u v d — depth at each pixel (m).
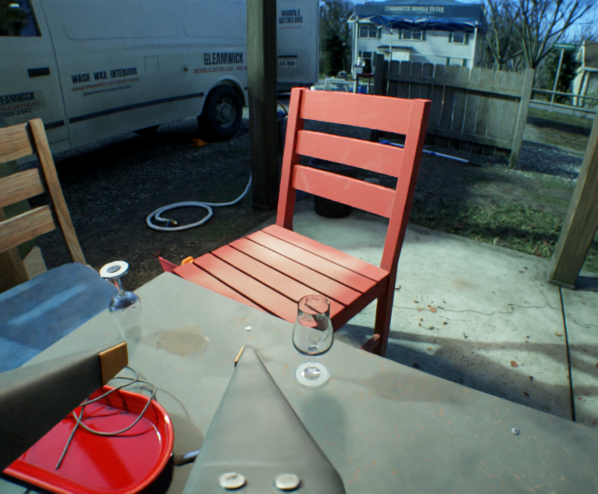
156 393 0.431
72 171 3.680
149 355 0.490
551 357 1.226
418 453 0.361
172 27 3.348
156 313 0.574
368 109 0.908
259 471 0.057
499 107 3.616
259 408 0.087
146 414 0.389
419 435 0.382
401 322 1.444
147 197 2.768
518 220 2.413
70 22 2.436
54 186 0.869
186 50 3.592
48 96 2.468
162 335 0.528
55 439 0.347
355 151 0.966
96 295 0.763
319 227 2.228
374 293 0.953
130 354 0.489
